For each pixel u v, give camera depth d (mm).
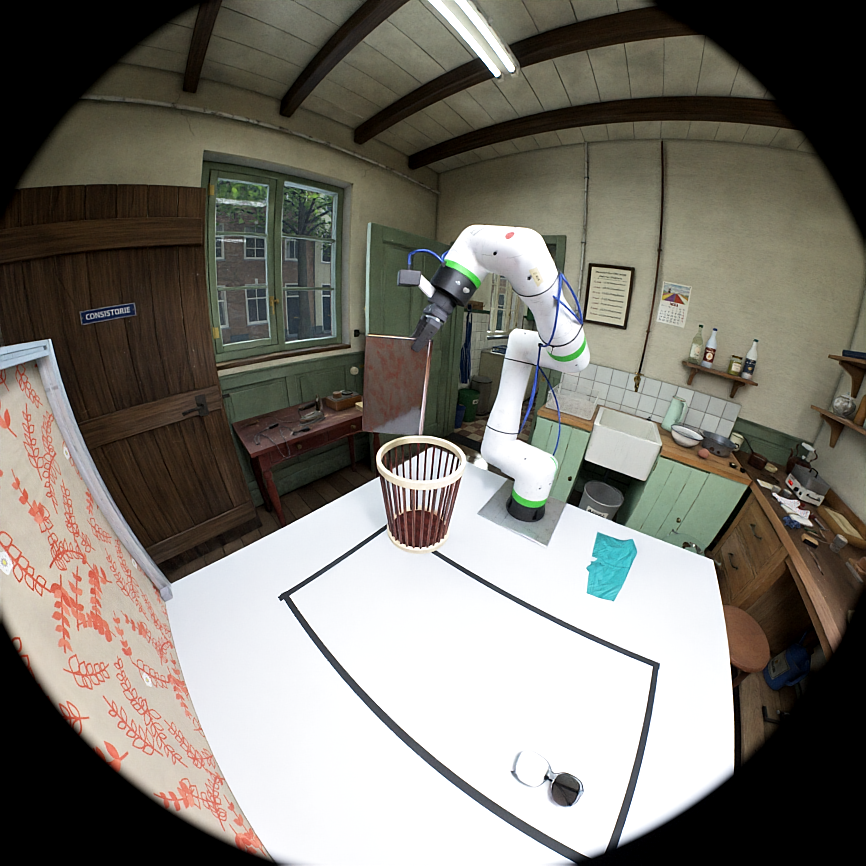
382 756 261
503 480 1127
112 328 701
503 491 1041
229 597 518
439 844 124
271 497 1396
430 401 2698
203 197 812
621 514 1690
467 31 486
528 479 830
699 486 1068
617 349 1683
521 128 1189
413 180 1913
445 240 2367
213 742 209
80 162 384
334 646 464
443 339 2548
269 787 172
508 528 848
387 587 635
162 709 178
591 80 691
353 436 2254
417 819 162
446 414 3028
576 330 596
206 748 189
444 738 297
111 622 202
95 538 271
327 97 993
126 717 110
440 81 877
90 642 138
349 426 1738
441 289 536
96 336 651
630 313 1543
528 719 319
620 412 1699
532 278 444
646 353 1543
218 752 196
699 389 1332
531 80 809
